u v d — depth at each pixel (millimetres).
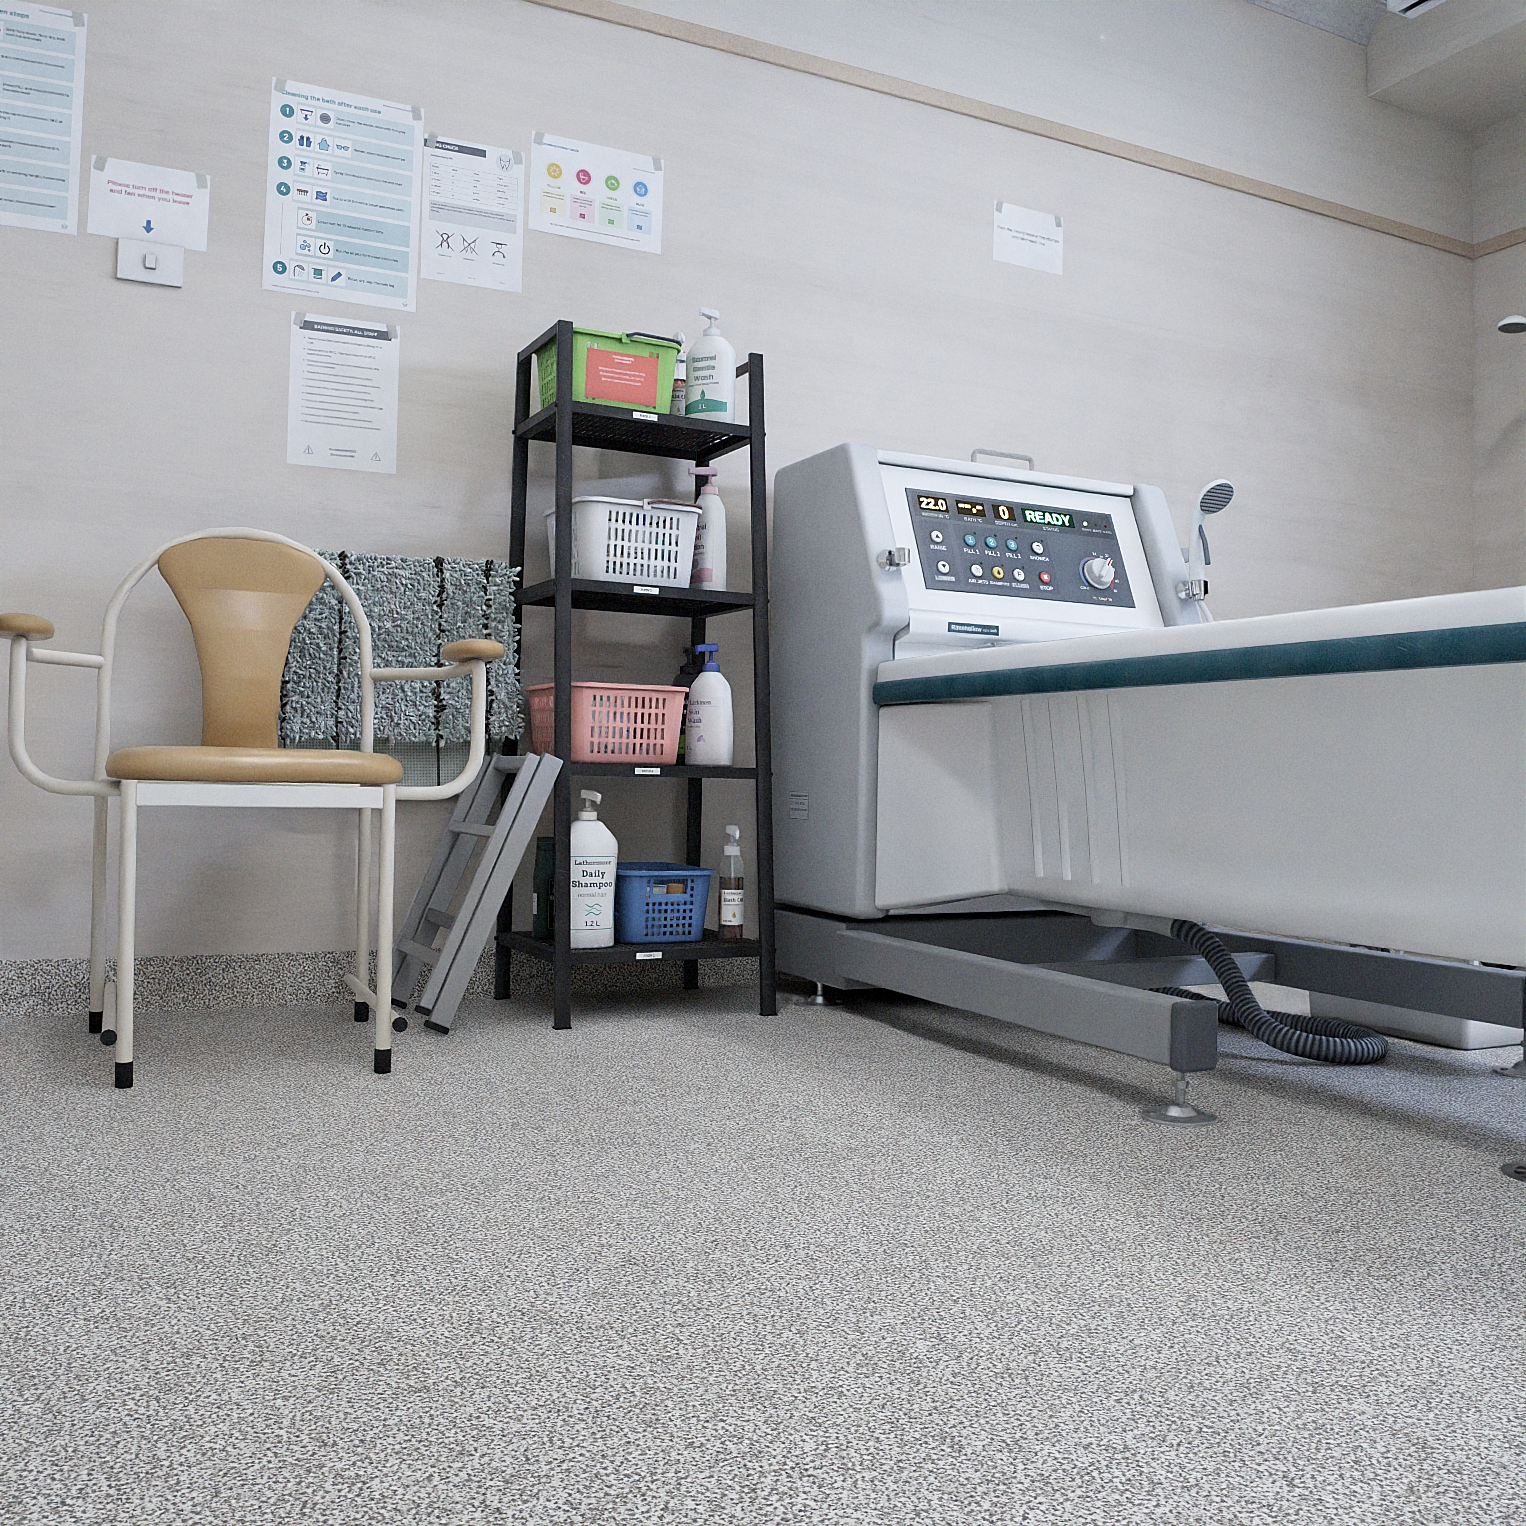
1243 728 1996
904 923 2859
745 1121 1908
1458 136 4226
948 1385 1082
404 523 2841
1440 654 1592
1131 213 3659
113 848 2605
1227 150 3807
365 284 2803
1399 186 4107
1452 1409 1042
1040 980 2208
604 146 3024
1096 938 3072
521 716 2830
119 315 2605
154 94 2627
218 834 2686
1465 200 4237
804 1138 1824
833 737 2847
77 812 2578
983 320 3454
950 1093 2103
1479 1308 1249
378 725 2730
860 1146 1790
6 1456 919
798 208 3230
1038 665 2279
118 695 2608
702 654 3065
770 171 3199
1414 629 1637
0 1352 1084
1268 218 3873
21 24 2523
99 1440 949
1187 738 2098
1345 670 1720
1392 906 1788
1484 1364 1125
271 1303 1212
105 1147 1685
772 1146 1782
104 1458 924
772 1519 877
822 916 2933
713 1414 1024
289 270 2739
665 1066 2254
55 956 2561
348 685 2698
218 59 2677
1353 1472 944
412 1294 1245
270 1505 874
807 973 2928
